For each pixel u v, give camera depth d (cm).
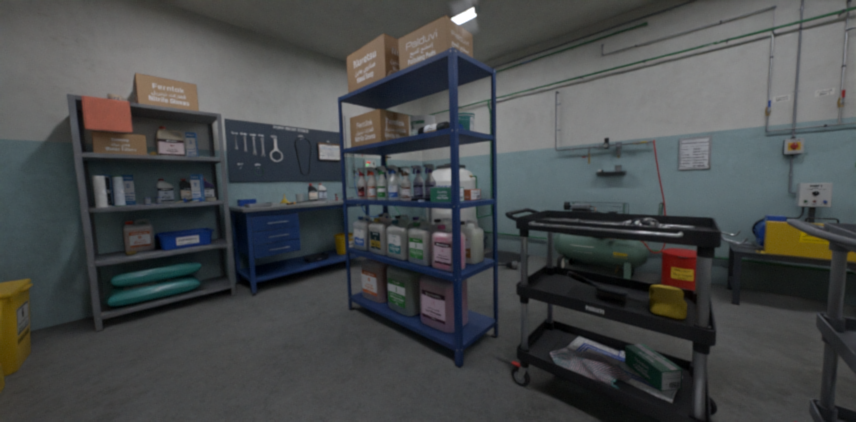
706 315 97.3
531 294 137.4
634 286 144.0
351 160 429.1
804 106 236.1
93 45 242.0
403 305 204.5
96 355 187.2
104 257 233.7
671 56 289.6
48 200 227.5
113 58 250.5
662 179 301.8
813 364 158.5
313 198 374.7
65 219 234.0
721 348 175.4
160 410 138.8
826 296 235.8
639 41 306.2
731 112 264.3
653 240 103.8
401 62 190.4
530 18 318.5
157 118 269.4
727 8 261.1
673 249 261.8
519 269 341.8
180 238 259.1
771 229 219.3
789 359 163.3
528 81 391.2
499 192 434.4
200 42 294.1
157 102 244.0
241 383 156.4
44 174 225.7
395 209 496.4
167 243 253.0
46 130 225.7
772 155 249.6
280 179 353.8
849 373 150.6
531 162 396.9
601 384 119.3
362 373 161.8
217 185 304.6
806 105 235.3
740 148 262.2
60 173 231.4
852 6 217.4
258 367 169.9
